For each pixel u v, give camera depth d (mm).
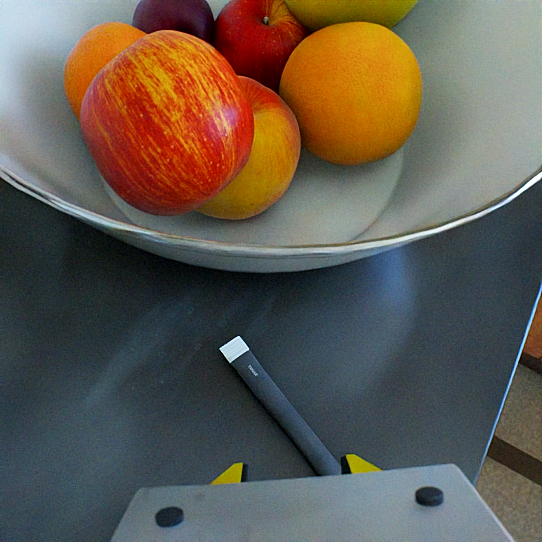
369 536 97
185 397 250
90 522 220
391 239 158
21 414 238
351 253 163
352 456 185
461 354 274
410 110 256
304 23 284
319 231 290
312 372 262
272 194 261
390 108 248
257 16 288
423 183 281
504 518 1031
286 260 167
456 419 257
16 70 254
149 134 177
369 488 116
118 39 245
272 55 283
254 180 246
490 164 231
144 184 186
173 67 177
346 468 177
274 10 291
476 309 287
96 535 217
